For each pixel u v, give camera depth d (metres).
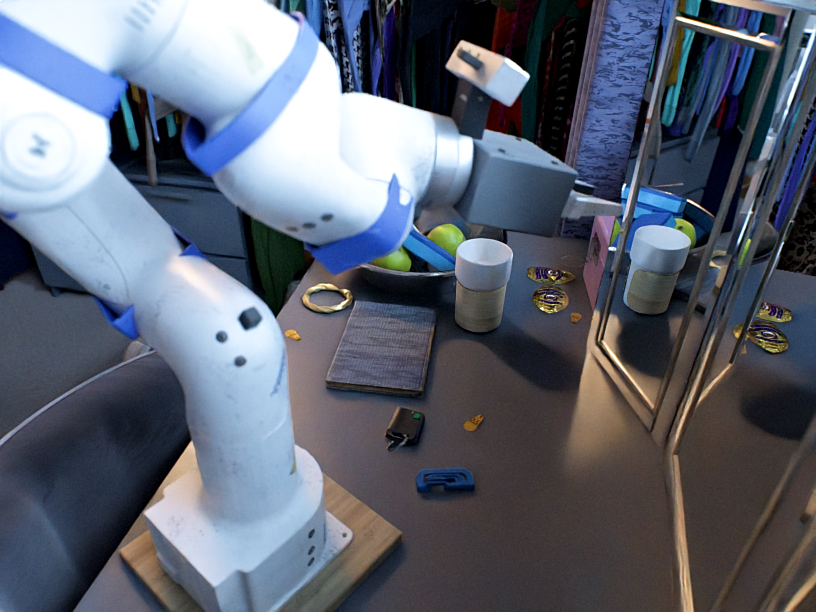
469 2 1.388
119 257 0.456
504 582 0.567
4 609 0.617
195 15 0.300
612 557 0.591
